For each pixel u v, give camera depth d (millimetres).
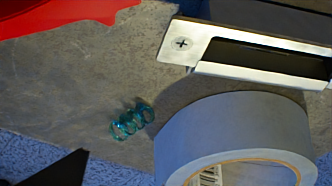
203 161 324
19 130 375
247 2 264
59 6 245
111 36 294
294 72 281
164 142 363
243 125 323
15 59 308
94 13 251
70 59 309
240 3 262
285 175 378
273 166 394
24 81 326
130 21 284
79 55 306
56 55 306
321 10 279
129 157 411
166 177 344
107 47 301
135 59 311
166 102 349
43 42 296
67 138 385
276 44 257
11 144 2049
